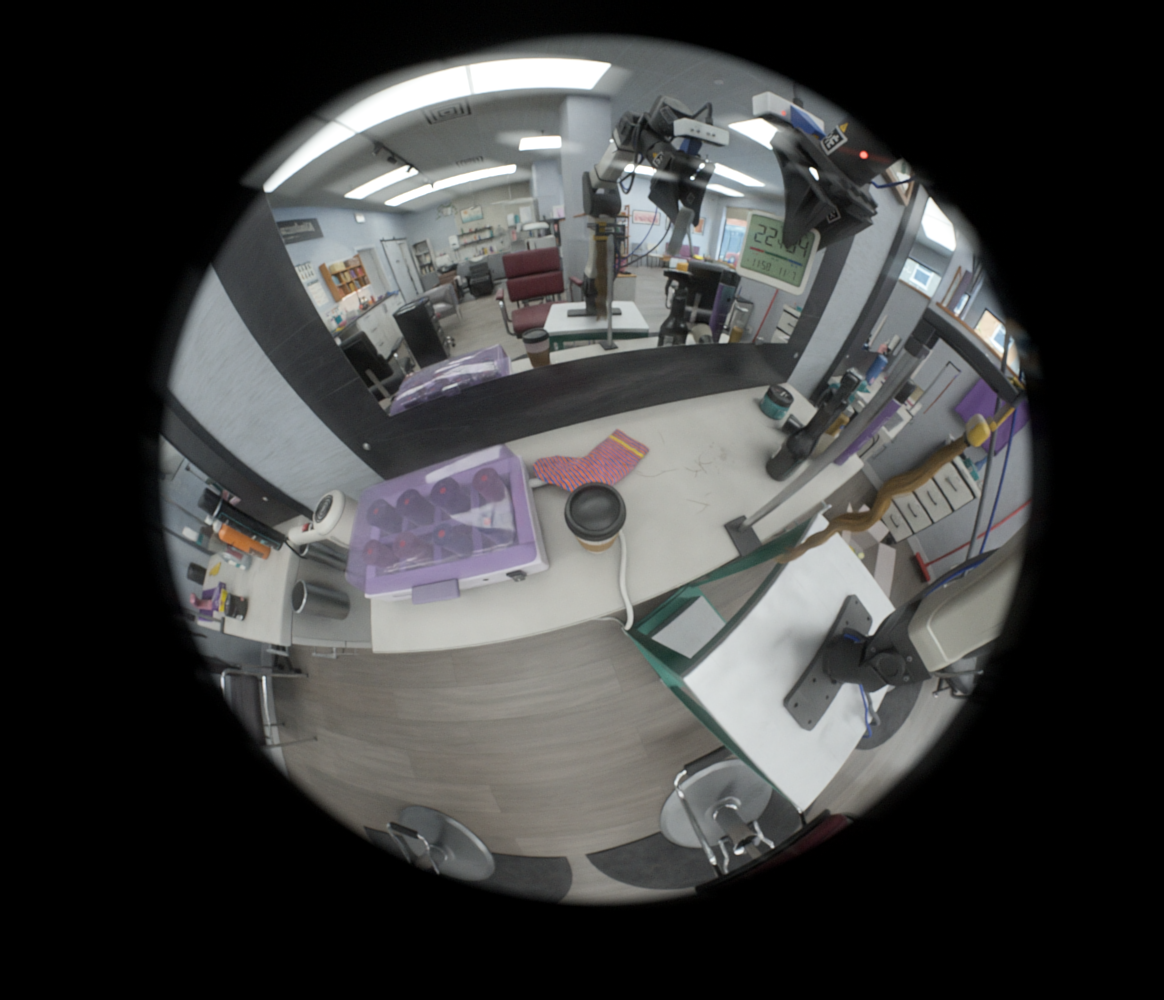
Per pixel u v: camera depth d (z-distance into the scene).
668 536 0.314
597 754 0.568
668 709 0.681
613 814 0.360
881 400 0.092
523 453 0.406
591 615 0.257
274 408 0.173
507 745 0.575
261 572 0.214
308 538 0.250
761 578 0.990
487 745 0.562
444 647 0.223
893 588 0.758
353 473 0.355
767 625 0.208
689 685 0.181
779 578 0.239
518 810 0.354
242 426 0.140
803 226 0.102
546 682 0.773
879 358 0.513
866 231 0.172
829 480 0.351
